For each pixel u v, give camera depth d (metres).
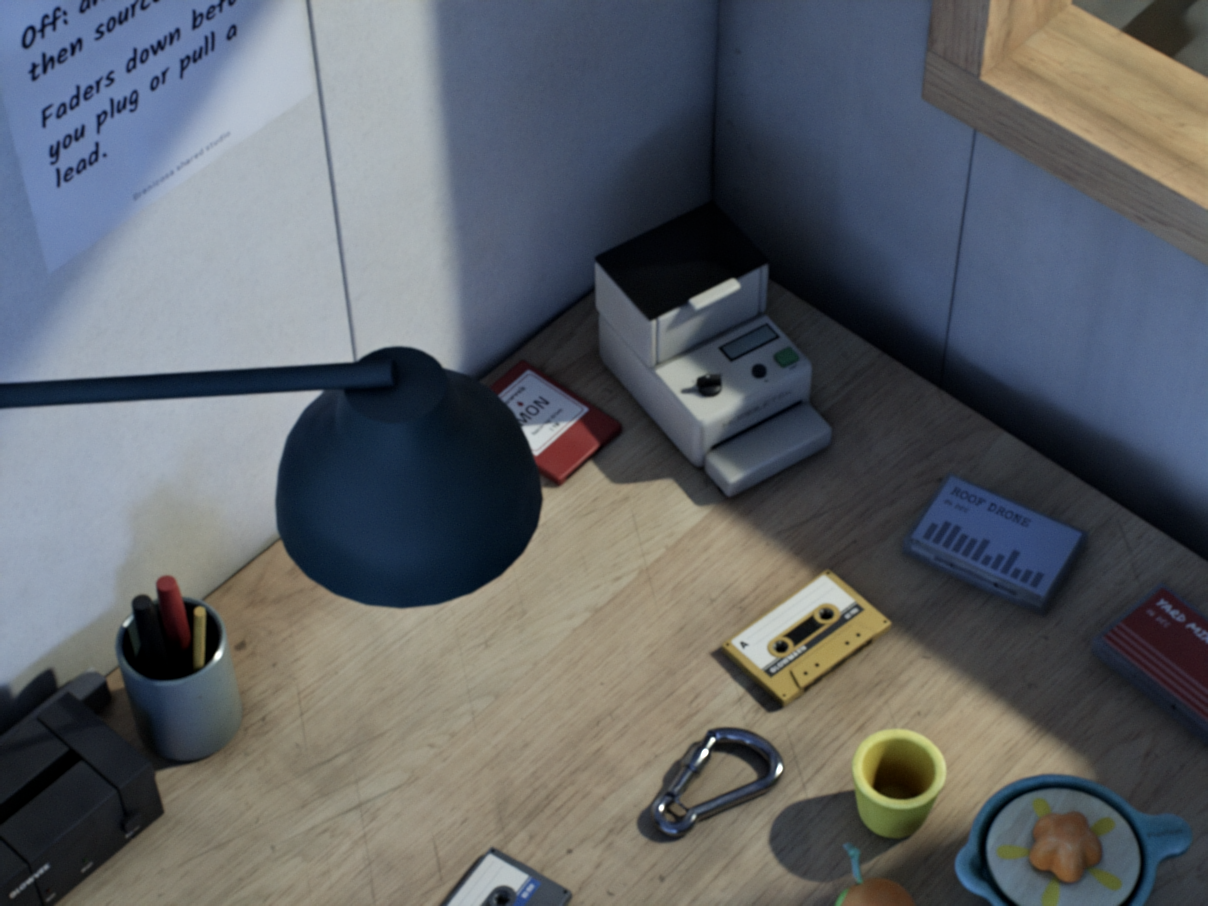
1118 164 1.678
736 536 1.832
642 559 1.820
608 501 1.854
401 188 1.727
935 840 1.672
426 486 1.196
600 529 1.838
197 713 1.678
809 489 1.858
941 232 1.873
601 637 1.778
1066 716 1.732
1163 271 1.727
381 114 1.664
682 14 1.878
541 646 1.774
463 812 1.691
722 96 1.964
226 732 1.714
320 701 1.748
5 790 1.634
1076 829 1.587
